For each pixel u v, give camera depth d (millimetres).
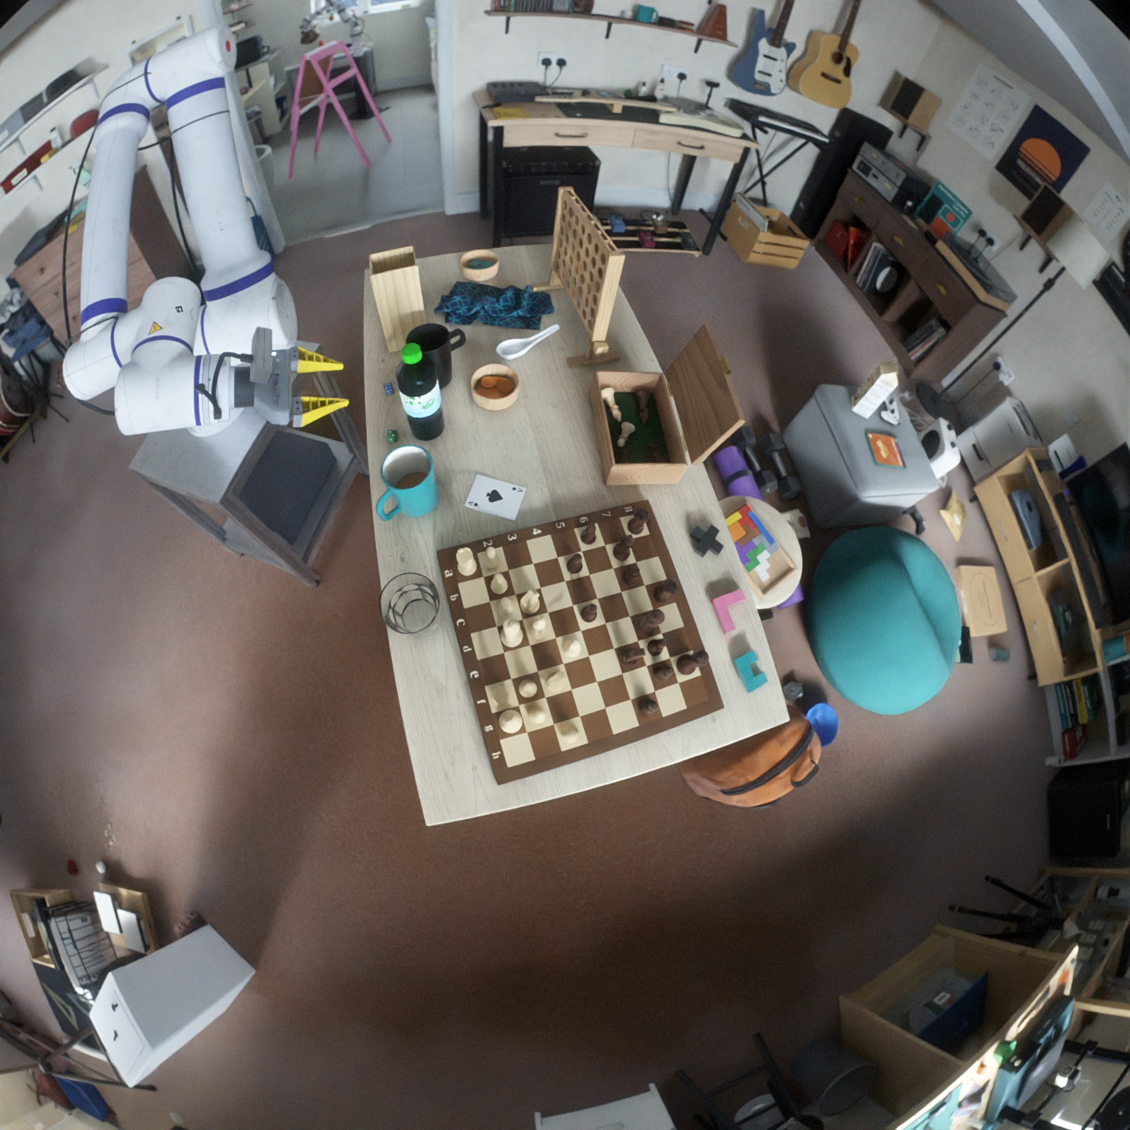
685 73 1433
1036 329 1389
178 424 476
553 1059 1037
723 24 1063
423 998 1078
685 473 833
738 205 2089
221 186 496
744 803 1040
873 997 1030
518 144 1431
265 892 1123
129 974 580
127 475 1497
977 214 1401
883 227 1819
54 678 1193
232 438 903
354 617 1436
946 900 1269
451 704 673
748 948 1210
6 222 669
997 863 1322
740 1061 1049
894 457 1418
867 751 1453
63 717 1156
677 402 793
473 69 1329
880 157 1557
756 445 1801
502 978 1131
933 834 1363
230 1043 875
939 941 1143
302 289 1884
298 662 1371
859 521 1683
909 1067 675
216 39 248
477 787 640
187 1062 777
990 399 1874
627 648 711
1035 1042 374
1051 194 789
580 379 877
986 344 1766
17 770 1020
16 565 1289
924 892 1283
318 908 1136
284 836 1196
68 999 678
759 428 1832
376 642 1420
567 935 1197
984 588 1692
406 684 675
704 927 1230
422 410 712
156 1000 584
